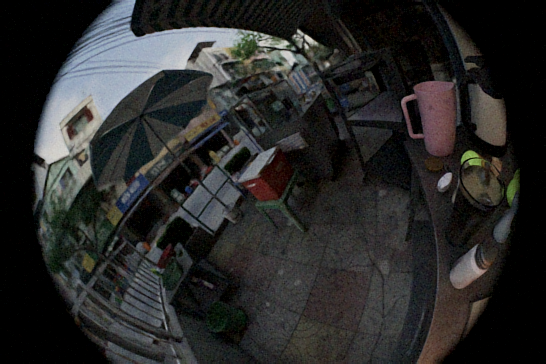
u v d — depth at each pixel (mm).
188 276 885
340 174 1553
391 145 1051
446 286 70
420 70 1430
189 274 896
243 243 1706
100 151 675
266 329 708
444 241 121
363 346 322
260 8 1053
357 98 3170
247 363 427
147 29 342
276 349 537
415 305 251
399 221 757
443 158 204
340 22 1777
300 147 1289
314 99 1468
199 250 1902
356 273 726
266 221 1772
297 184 1835
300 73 4193
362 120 758
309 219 1367
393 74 346
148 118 1461
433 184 202
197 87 1581
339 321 538
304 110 1236
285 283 980
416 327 166
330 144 1487
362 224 963
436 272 104
